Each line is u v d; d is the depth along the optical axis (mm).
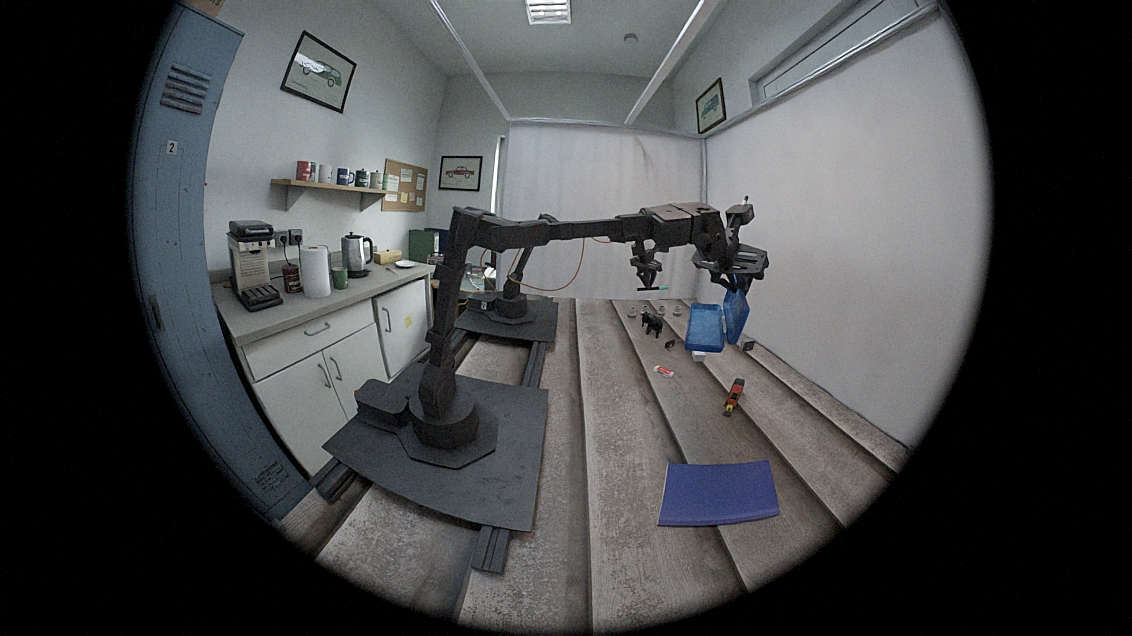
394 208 1777
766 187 787
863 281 292
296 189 774
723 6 1047
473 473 226
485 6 1339
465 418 298
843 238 392
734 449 258
